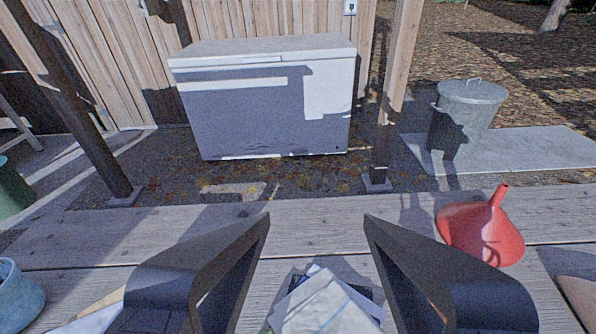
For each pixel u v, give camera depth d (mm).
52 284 431
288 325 347
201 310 97
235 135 1902
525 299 60
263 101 1744
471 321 60
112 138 2521
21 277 369
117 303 396
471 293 62
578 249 432
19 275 364
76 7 1980
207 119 1817
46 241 508
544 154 1911
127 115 2541
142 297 68
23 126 2233
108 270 447
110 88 2372
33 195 1802
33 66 1200
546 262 416
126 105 2477
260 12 2028
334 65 1608
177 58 1567
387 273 107
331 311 357
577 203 514
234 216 536
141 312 67
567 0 4942
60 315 389
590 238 448
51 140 2557
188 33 2108
